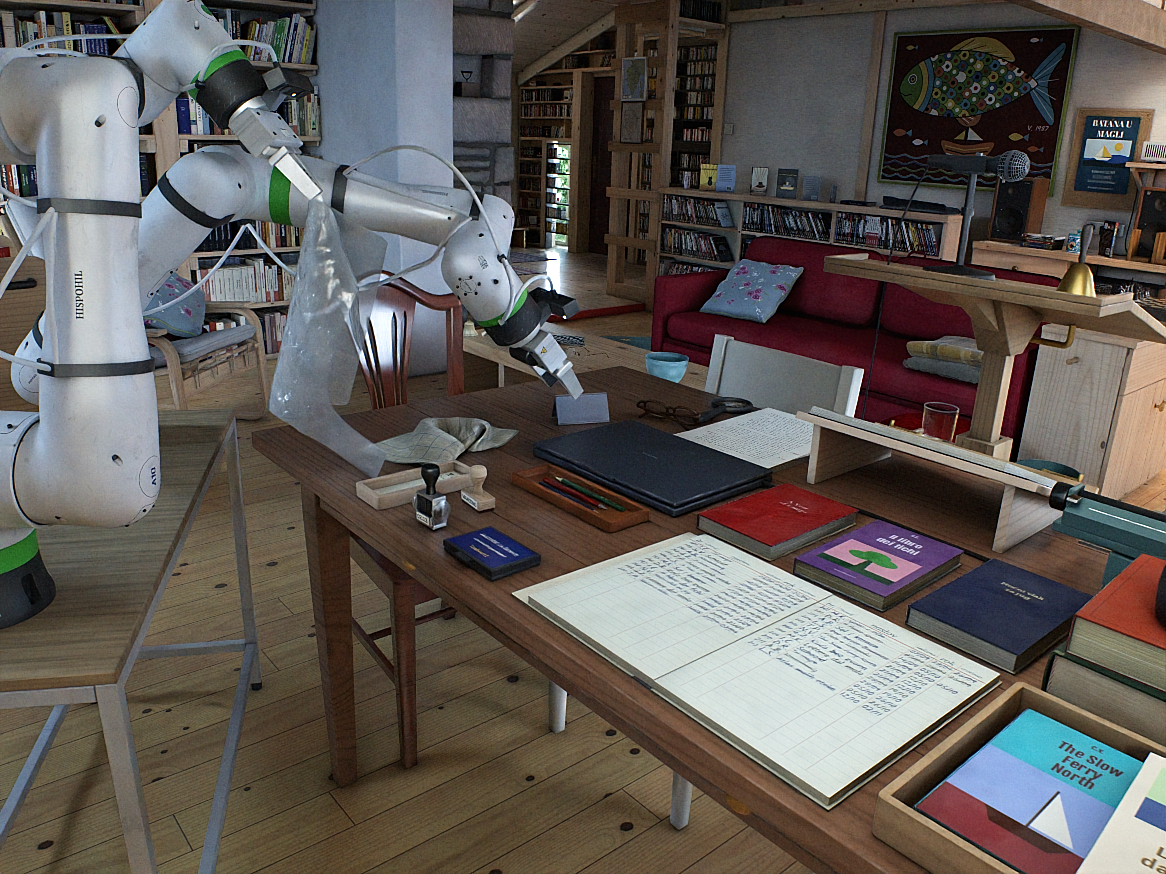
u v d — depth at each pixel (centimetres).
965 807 67.8
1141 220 455.6
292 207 148.7
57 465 94.4
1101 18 351.7
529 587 105.7
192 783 176.5
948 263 401.7
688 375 346.7
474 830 168.1
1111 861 59.5
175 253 135.2
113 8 408.8
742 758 77.5
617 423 161.0
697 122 837.3
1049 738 76.2
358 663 220.5
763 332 421.3
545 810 174.0
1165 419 341.5
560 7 839.2
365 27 441.0
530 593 104.3
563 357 156.1
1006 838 64.6
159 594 117.1
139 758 182.7
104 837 161.0
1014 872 60.1
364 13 439.3
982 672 89.3
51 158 89.4
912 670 89.5
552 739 195.2
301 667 217.7
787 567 113.5
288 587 255.9
